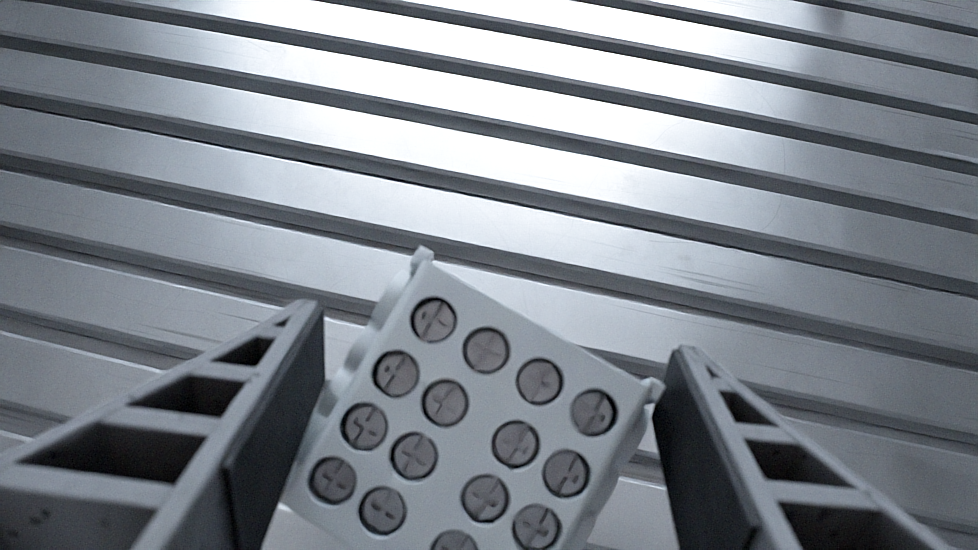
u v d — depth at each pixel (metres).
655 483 0.203
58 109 0.278
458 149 0.264
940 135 0.279
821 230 0.251
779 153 0.270
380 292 0.231
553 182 0.258
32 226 0.239
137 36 0.291
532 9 0.308
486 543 0.100
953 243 0.251
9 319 0.234
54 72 0.278
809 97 0.287
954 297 0.239
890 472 0.206
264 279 0.233
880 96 0.293
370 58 0.300
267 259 0.236
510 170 0.260
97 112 0.274
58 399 0.208
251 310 0.226
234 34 0.305
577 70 0.289
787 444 0.094
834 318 0.233
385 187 0.254
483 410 0.104
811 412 0.228
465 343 0.118
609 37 0.301
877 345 0.241
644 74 0.289
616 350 0.224
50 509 0.070
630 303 0.233
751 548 0.080
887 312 0.235
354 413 0.106
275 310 0.226
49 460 0.076
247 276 0.233
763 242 0.253
